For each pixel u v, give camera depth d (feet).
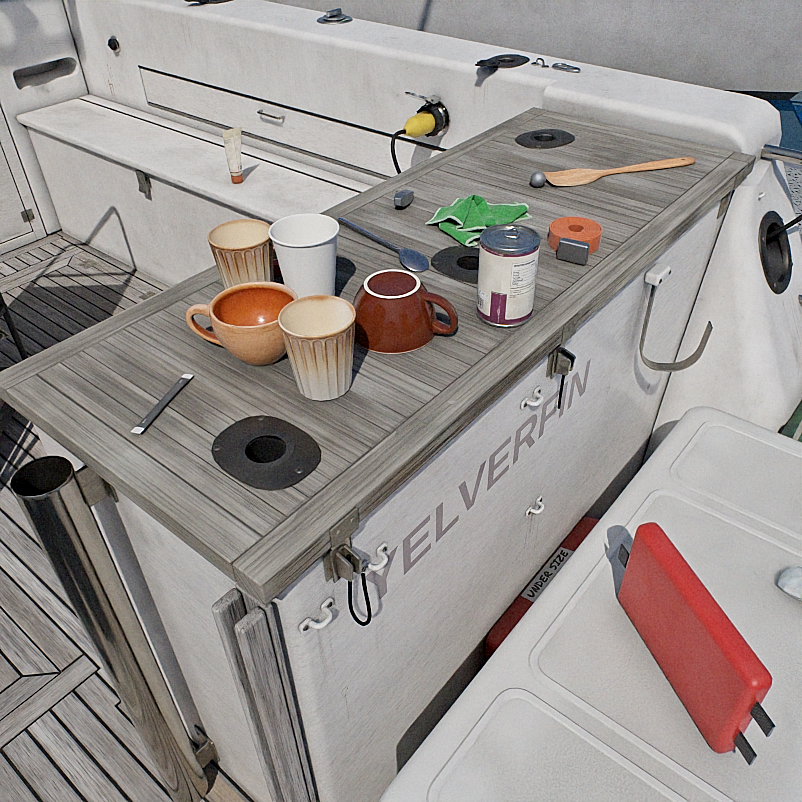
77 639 5.027
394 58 6.131
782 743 3.017
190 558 2.613
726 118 4.674
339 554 2.410
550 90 5.233
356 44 6.341
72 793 4.239
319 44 6.580
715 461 4.302
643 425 5.196
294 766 2.895
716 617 2.842
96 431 2.628
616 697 3.186
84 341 3.075
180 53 7.904
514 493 3.624
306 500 2.348
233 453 2.506
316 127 7.135
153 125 8.482
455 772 2.953
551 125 5.003
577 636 3.421
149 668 3.290
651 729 3.073
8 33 8.485
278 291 2.970
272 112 7.432
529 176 4.334
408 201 4.020
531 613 3.534
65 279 8.900
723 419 4.590
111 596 2.913
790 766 2.945
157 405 2.700
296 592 2.363
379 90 6.405
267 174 7.286
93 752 4.421
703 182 4.214
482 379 2.819
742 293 4.728
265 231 3.208
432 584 3.250
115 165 8.074
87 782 4.285
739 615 3.492
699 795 2.867
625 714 3.126
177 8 7.610
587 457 4.394
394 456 2.497
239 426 2.616
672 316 4.641
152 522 2.690
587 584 3.635
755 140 4.686
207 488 2.399
